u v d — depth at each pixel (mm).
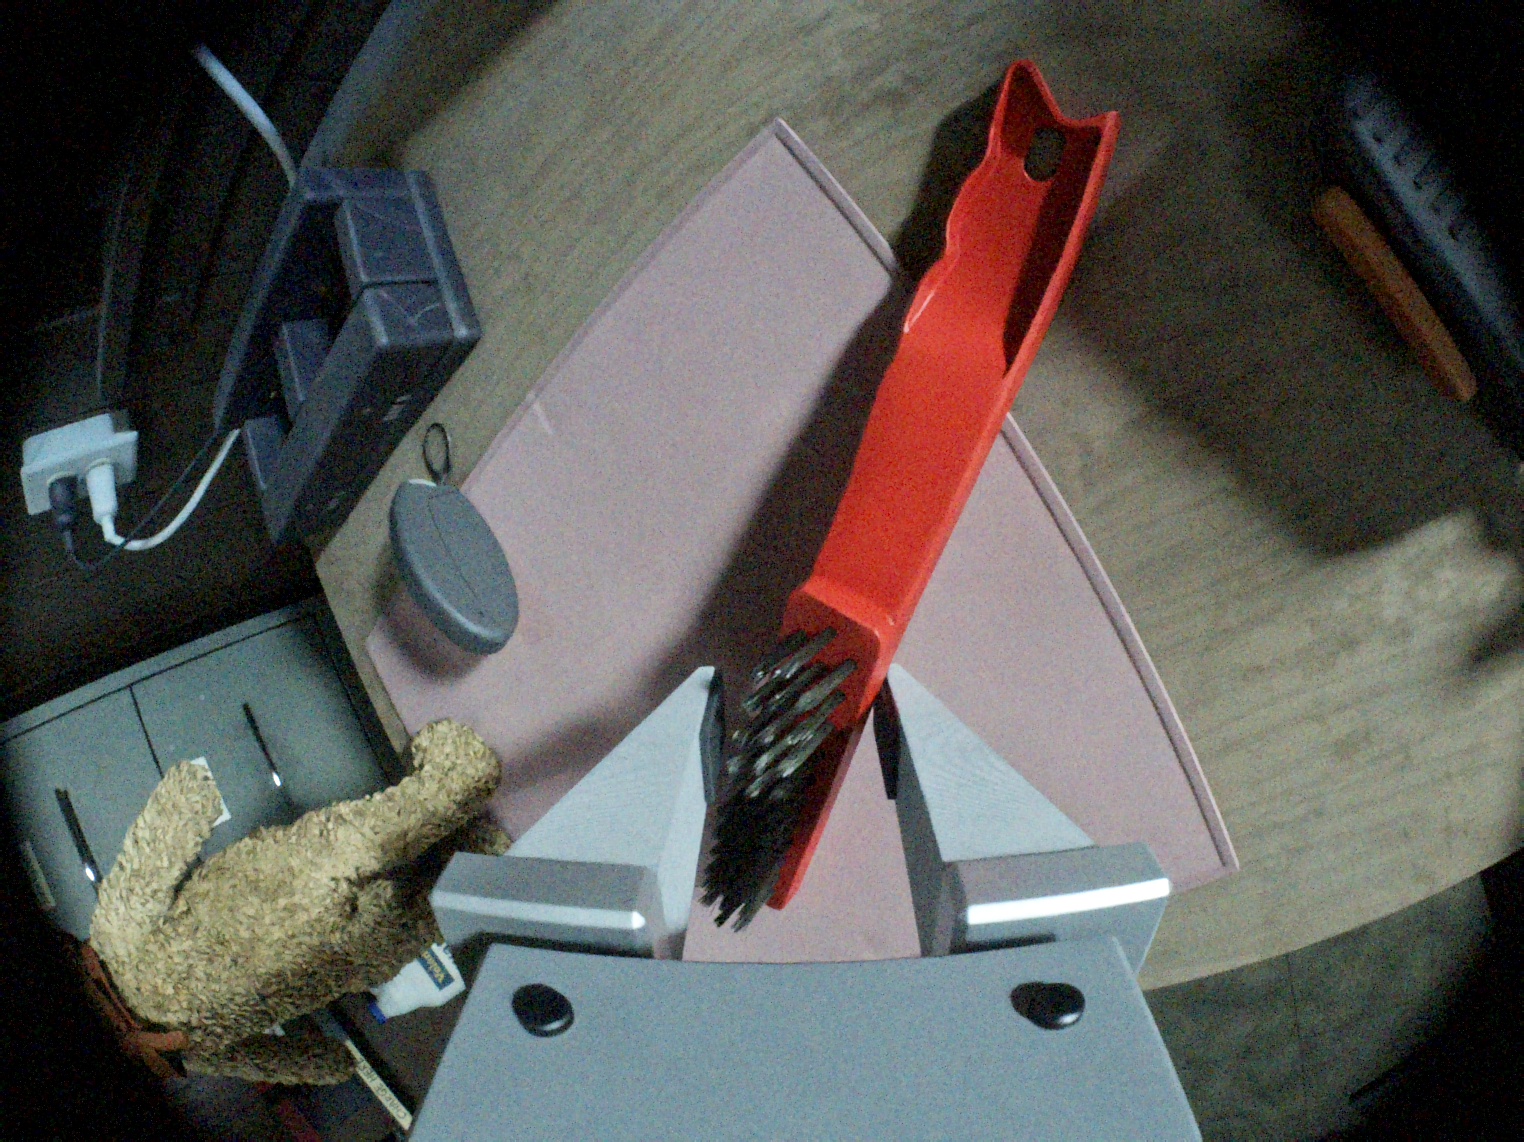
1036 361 142
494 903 82
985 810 108
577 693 247
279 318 233
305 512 280
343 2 202
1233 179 105
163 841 150
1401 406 99
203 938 159
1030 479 147
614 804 113
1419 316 77
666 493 200
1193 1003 1018
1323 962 856
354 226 193
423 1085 1161
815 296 161
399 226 208
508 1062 58
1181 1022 1039
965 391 136
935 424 140
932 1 123
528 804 289
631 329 191
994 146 125
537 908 82
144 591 592
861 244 151
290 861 199
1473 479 91
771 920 229
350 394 212
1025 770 166
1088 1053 56
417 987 1055
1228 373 120
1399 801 115
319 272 224
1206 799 142
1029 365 136
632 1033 63
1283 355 112
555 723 260
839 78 142
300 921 193
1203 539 133
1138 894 79
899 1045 61
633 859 98
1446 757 106
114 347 265
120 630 613
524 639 255
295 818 750
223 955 164
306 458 244
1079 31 109
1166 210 116
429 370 229
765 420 177
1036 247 130
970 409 136
